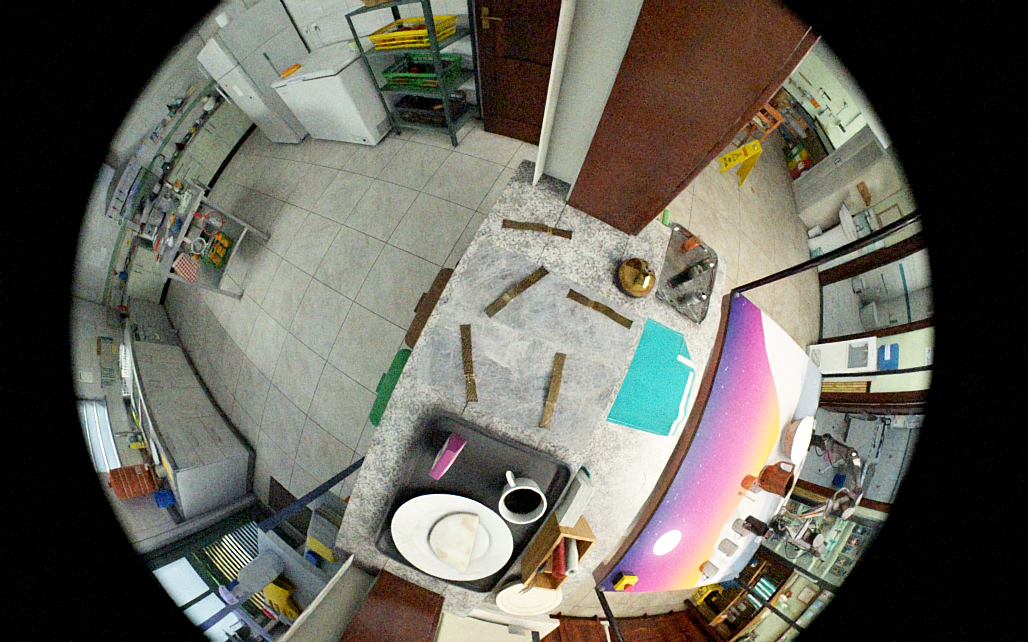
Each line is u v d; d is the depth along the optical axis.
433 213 1.584
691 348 0.603
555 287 0.476
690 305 0.617
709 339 0.606
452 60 1.173
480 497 0.421
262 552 0.290
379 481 0.425
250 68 0.614
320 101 1.142
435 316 0.470
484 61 1.025
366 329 1.480
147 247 0.993
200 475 0.705
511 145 1.668
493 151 1.659
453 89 1.193
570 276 0.480
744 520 0.597
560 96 0.302
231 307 1.512
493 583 0.379
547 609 0.455
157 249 0.662
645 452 0.566
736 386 0.696
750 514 0.602
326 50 0.901
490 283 0.477
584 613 1.144
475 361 0.458
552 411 0.442
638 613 1.103
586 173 0.388
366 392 1.427
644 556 0.609
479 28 0.776
